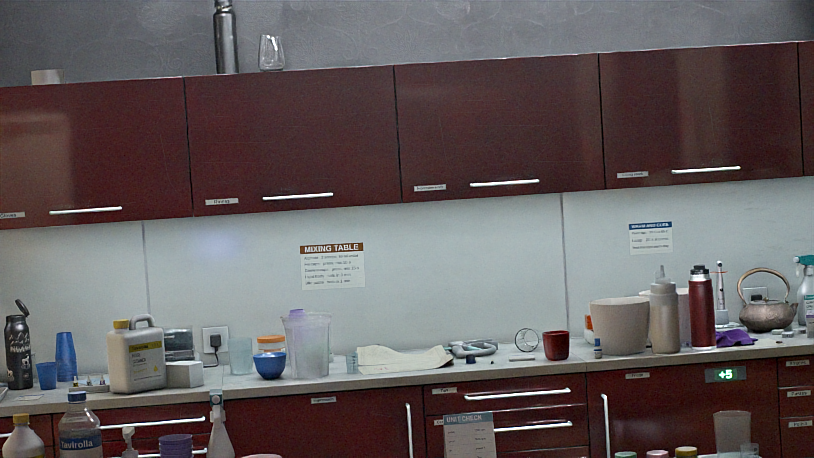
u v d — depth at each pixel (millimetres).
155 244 5229
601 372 4863
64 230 5196
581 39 5347
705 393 4901
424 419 4835
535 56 4993
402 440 4811
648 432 4889
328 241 5288
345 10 5260
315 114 4931
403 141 4964
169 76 5212
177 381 4824
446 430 3373
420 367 4924
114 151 4873
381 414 4800
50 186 4859
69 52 5175
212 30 5219
